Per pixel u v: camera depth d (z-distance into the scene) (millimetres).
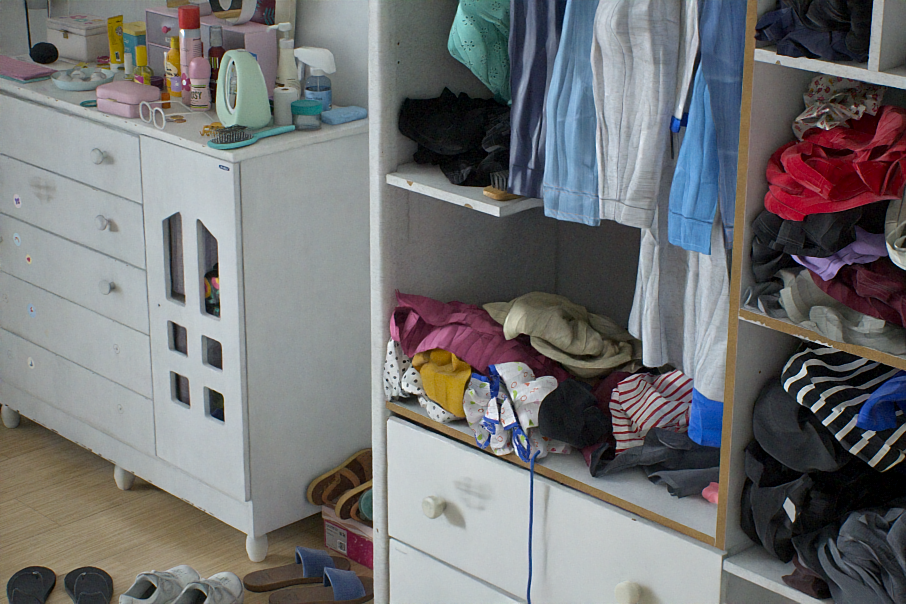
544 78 2870
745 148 2557
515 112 2909
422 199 3239
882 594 2554
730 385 2677
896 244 2440
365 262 3882
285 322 3764
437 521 3230
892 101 2782
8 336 4375
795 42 2444
